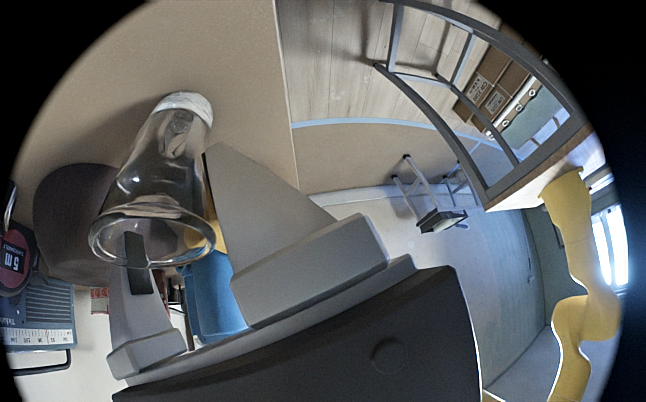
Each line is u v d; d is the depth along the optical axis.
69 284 0.118
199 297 0.201
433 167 1.201
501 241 1.401
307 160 1.030
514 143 0.438
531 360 0.907
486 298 1.306
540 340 1.025
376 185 1.460
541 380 0.537
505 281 1.324
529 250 1.376
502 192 0.216
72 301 0.121
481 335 1.247
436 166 1.184
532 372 0.746
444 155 1.023
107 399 0.169
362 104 0.630
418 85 0.463
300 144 0.878
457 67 0.228
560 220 0.113
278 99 0.064
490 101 0.297
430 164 1.159
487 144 0.773
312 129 0.779
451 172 1.264
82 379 0.121
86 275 0.071
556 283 0.967
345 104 0.630
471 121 0.498
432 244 1.402
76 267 0.054
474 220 1.441
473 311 1.292
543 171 0.090
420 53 0.272
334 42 0.291
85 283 0.082
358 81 0.491
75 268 0.054
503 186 0.206
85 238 0.051
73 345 0.100
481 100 0.338
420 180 1.027
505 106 0.237
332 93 0.560
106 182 0.052
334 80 0.486
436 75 0.361
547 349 0.774
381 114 0.694
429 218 1.086
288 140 0.095
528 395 0.556
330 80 0.486
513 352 1.171
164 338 0.054
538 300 1.249
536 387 0.535
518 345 1.179
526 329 1.202
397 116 0.699
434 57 0.266
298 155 0.968
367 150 0.997
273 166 0.117
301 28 0.220
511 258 1.365
